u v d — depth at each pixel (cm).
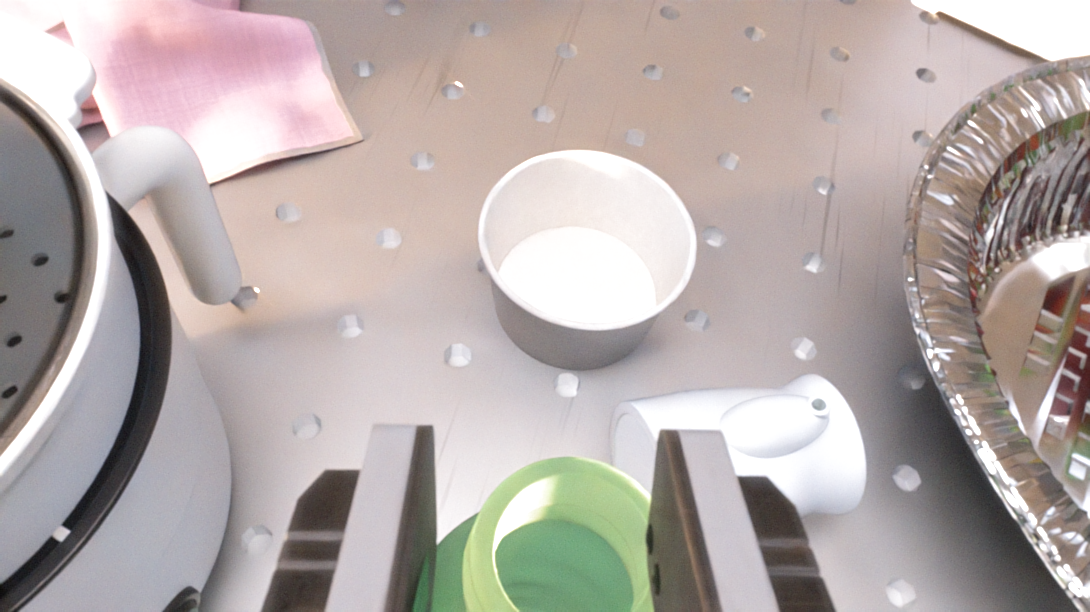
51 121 24.2
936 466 40.6
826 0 56.5
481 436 39.7
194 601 31.2
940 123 51.7
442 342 41.9
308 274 43.2
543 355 40.9
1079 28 52.3
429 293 43.2
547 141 48.7
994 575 38.2
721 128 50.2
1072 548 31.5
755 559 8.5
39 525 21.7
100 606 25.2
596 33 53.3
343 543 8.5
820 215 47.6
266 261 43.4
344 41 51.4
